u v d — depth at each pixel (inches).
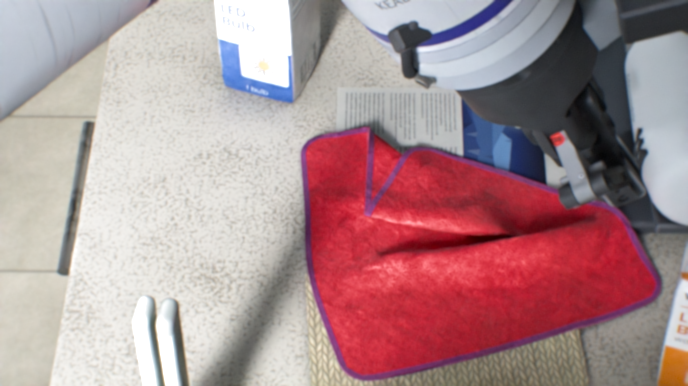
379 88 49.74
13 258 91.40
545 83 30.96
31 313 88.81
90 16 27.79
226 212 46.42
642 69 45.55
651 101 44.51
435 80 30.42
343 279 44.46
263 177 47.35
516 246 44.15
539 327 43.34
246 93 49.62
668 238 45.69
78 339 43.52
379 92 49.62
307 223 46.04
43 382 85.77
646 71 45.32
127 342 43.44
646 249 45.43
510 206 46.29
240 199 46.79
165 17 51.97
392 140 48.28
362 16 29.13
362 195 46.57
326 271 44.66
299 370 42.78
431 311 43.73
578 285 44.35
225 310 44.12
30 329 88.09
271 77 48.68
